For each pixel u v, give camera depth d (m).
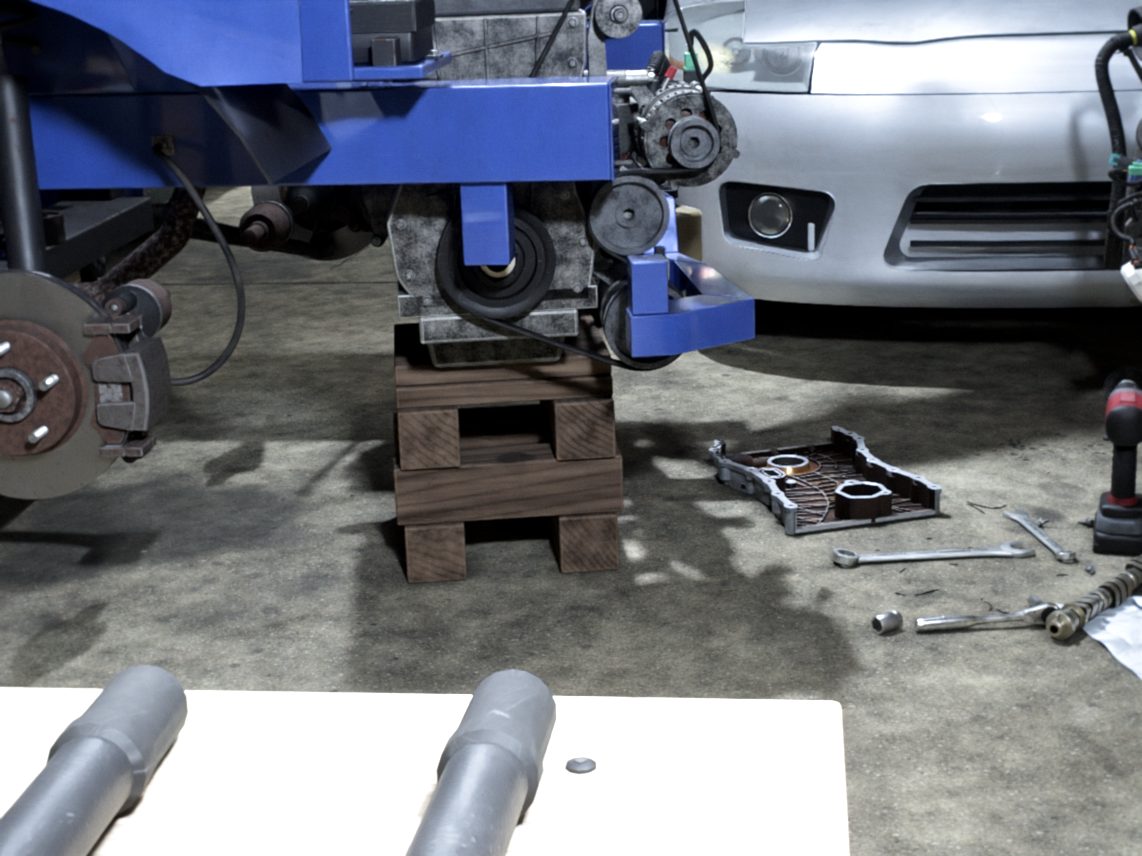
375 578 2.809
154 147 2.323
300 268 5.161
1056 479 3.150
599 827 0.400
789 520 2.918
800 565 2.798
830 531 2.939
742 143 3.679
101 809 0.385
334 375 4.001
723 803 0.408
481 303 2.514
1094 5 3.579
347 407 3.748
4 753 0.445
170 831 0.405
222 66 2.008
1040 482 3.137
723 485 3.181
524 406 3.047
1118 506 2.783
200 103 2.346
